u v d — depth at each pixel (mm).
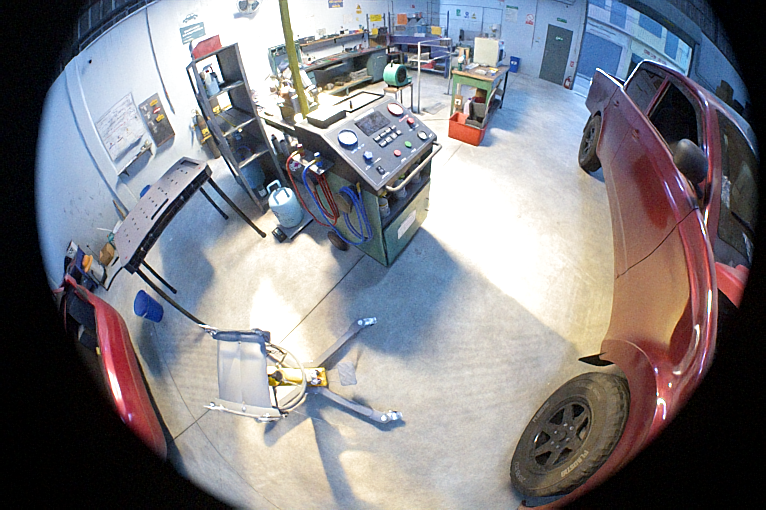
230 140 2007
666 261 409
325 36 3567
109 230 1186
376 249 1324
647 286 484
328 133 938
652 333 293
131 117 1382
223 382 389
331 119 978
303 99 1204
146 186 1890
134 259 583
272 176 2270
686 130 630
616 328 563
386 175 952
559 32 4637
